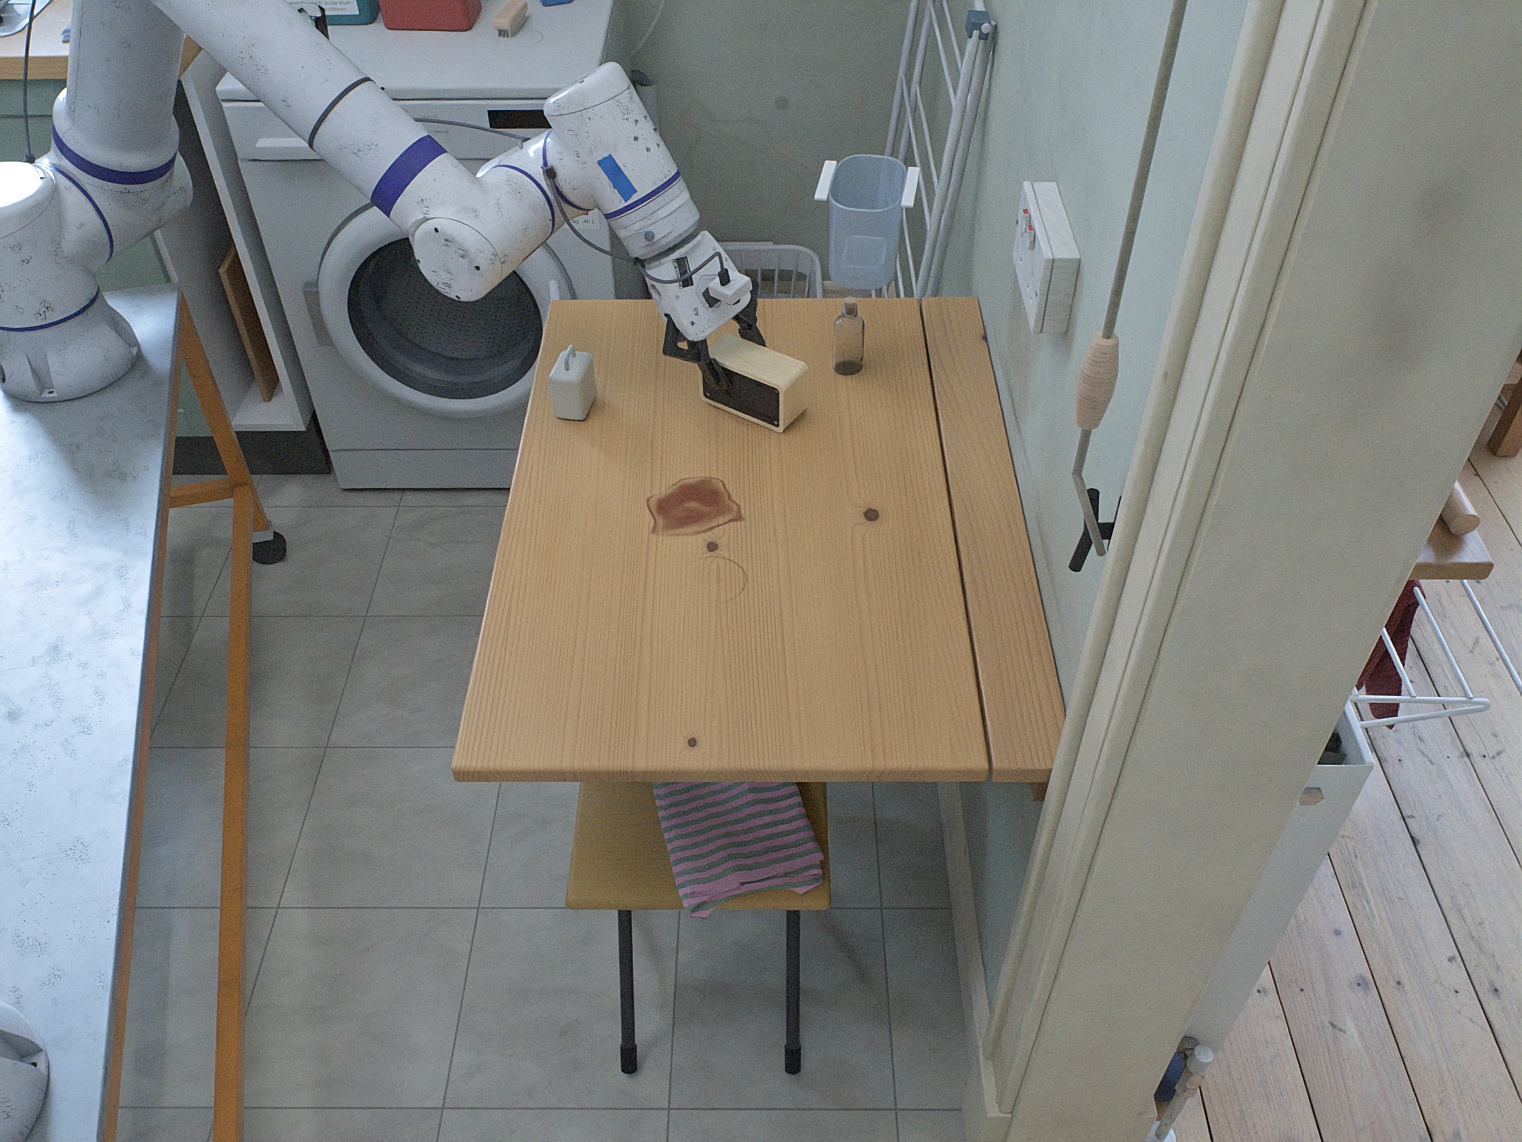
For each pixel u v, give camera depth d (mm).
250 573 2203
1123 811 1080
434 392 2403
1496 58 631
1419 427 792
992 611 1347
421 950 1905
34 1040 1146
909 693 1269
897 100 2228
